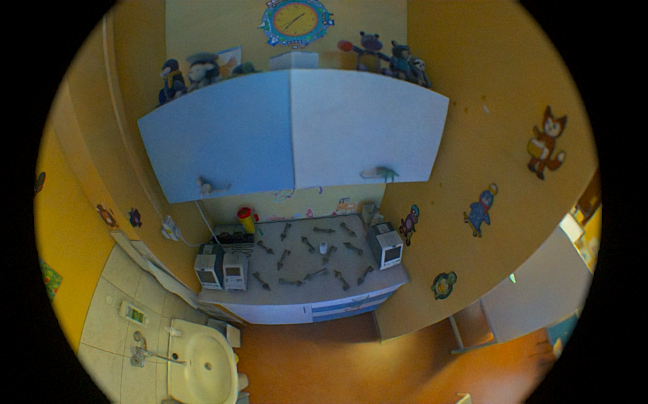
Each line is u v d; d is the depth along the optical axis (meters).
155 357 0.317
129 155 0.332
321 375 0.972
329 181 0.624
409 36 0.478
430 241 0.727
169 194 0.529
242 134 0.460
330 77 0.386
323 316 1.188
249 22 0.403
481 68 0.226
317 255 1.054
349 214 1.315
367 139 0.532
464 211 0.488
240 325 1.309
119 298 0.284
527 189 0.195
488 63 0.188
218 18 0.333
